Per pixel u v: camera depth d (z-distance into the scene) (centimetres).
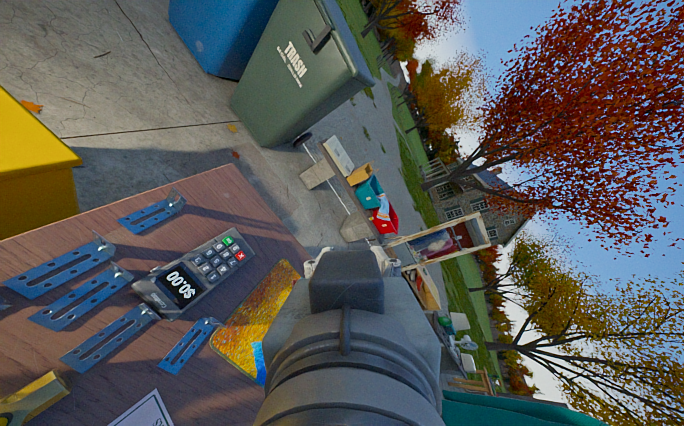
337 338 5.8
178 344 25.2
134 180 79.2
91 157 70.6
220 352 28.7
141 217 26.7
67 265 20.1
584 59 739.1
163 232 28.2
